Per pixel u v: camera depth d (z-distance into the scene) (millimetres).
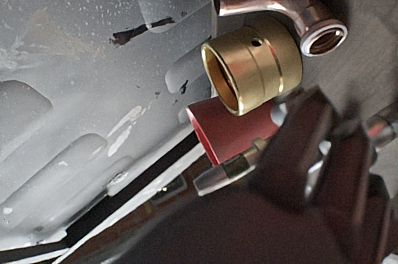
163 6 284
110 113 393
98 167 516
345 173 65
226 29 291
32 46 210
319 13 151
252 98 224
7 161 299
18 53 204
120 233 2788
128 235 2745
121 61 317
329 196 58
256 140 270
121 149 527
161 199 2811
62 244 618
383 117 136
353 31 151
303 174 52
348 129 80
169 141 707
